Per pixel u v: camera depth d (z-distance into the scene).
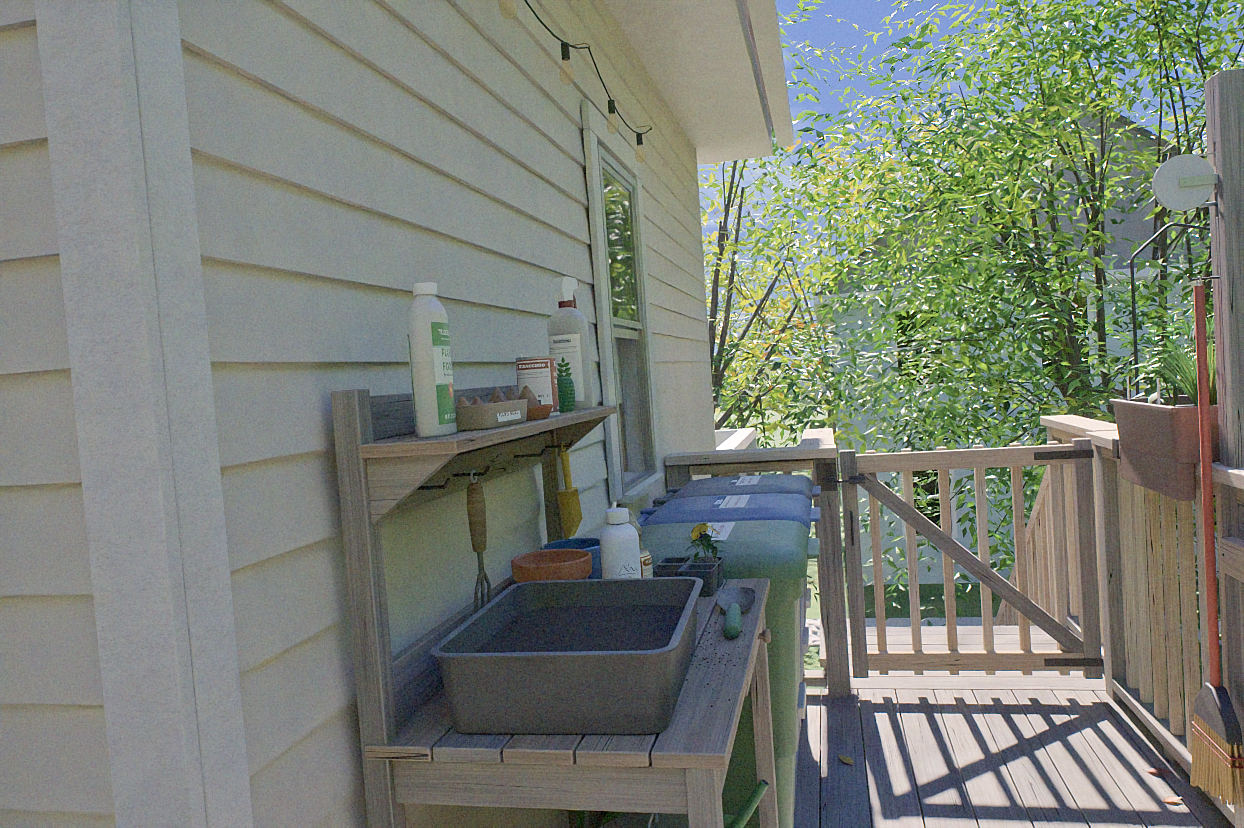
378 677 1.189
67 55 0.882
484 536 1.471
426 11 1.610
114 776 0.922
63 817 0.957
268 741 1.041
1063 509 4.205
